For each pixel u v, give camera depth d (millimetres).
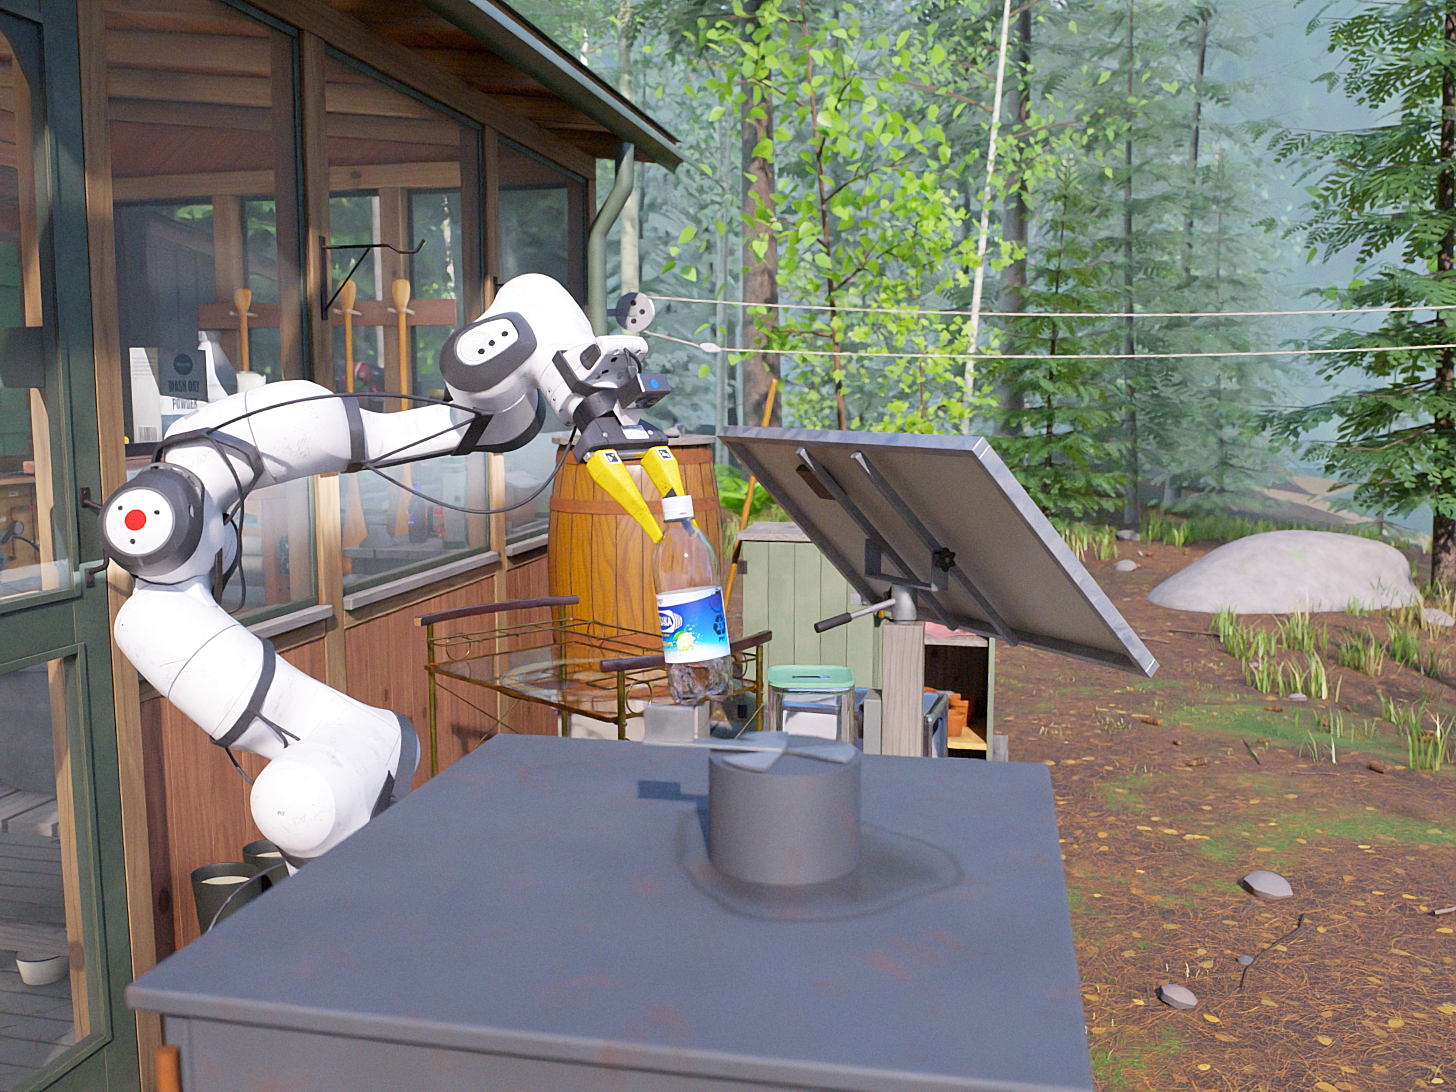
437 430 1519
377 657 3246
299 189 2847
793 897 695
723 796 725
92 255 2130
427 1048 571
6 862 3514
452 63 3680
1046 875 725
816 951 627
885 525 2979
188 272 7887
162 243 7630
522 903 687
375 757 1358
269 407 1299
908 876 724
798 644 4492
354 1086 581
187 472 1358
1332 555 7899
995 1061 522
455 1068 569
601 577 3945
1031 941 637
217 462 1386
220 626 1371
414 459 1524
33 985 2774
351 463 1452
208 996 579
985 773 921
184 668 1341
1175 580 8042
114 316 2188
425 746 3535
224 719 1340
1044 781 902
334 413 1431
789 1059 525
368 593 3145
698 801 860
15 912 3171
